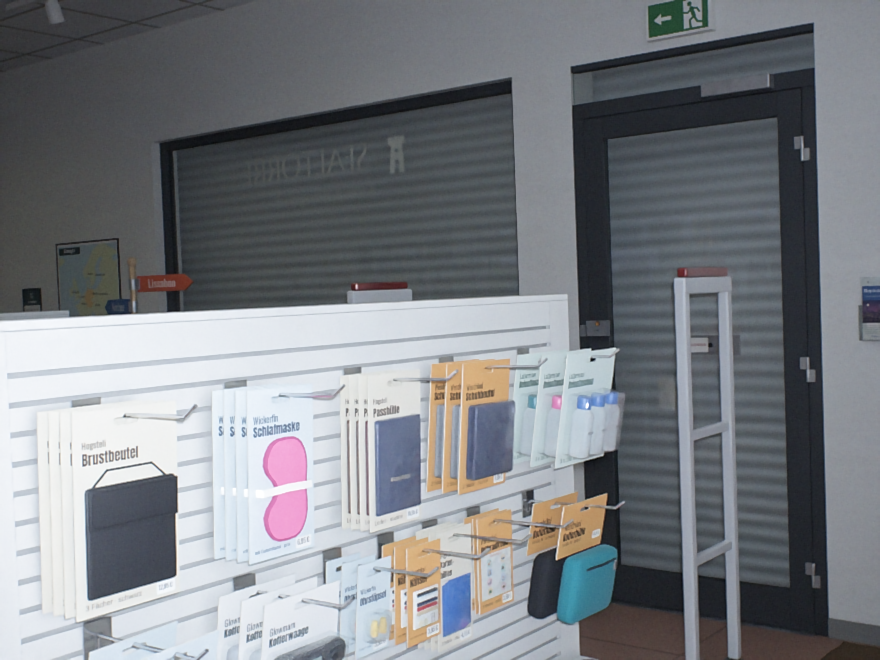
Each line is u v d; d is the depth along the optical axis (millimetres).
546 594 1932
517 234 5352
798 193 4494
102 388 1311
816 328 4477
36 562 1241
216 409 1421
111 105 7285
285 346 1547
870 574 4395
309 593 1421
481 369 1825
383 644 1594
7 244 8146
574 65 5108
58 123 7667
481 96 5547
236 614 1439
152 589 1281
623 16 4940
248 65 6457
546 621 2074
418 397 1646
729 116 4658
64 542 1212
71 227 7636
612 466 5094
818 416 4491
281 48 6282
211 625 1439
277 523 1409
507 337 1979
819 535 4514
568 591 1895
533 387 1979
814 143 4443
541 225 5265
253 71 6433
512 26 5308
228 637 1433
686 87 4772
